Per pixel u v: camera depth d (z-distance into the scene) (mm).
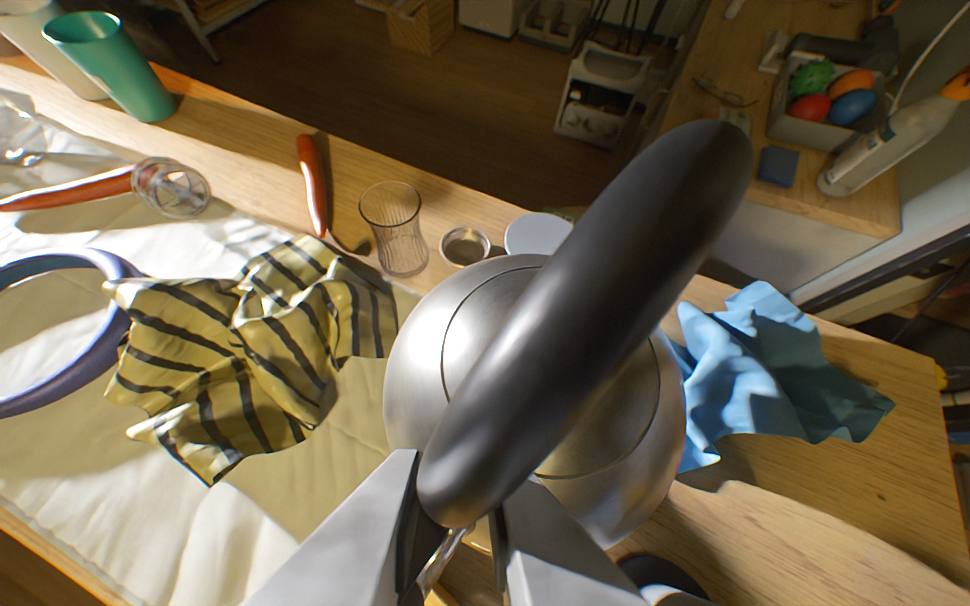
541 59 2326
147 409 306
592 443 122
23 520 272
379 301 343
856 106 710
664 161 54
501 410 50
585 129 1894
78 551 263
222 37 2325
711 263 851
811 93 766
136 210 414
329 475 288
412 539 80
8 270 350
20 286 363
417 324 167
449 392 135
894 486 299
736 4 946
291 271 369
